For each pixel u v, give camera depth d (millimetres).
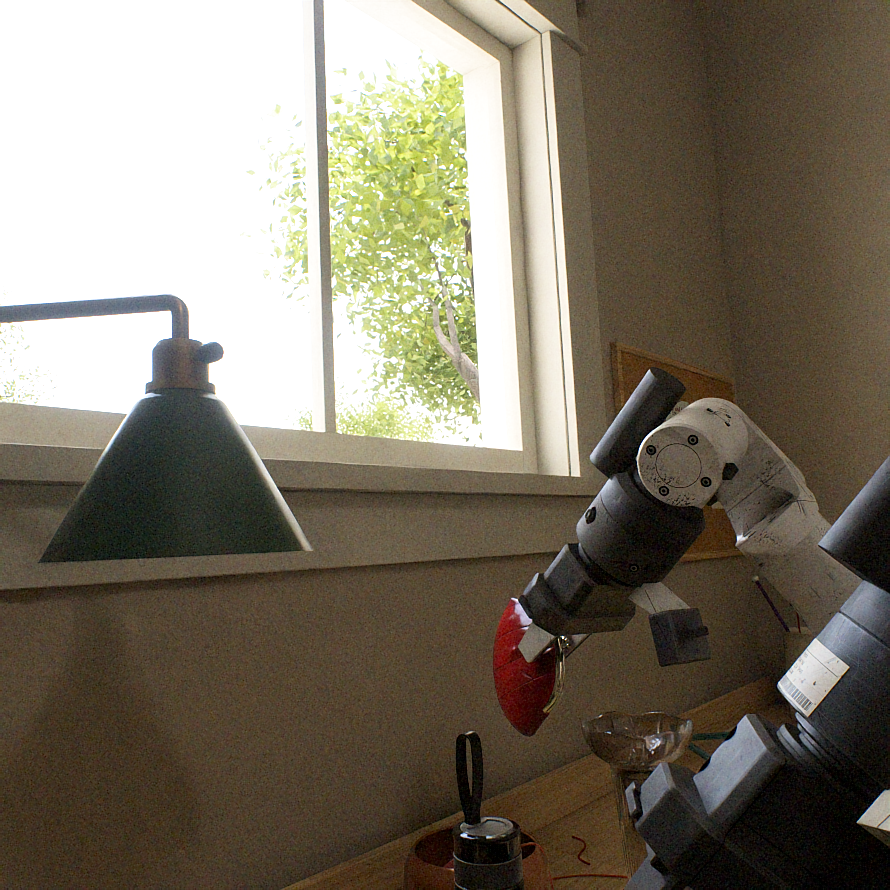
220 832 853
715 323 2065
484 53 1530
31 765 719
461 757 561
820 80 2021
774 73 2100
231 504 491
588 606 700
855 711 295
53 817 728
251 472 521
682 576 1757
